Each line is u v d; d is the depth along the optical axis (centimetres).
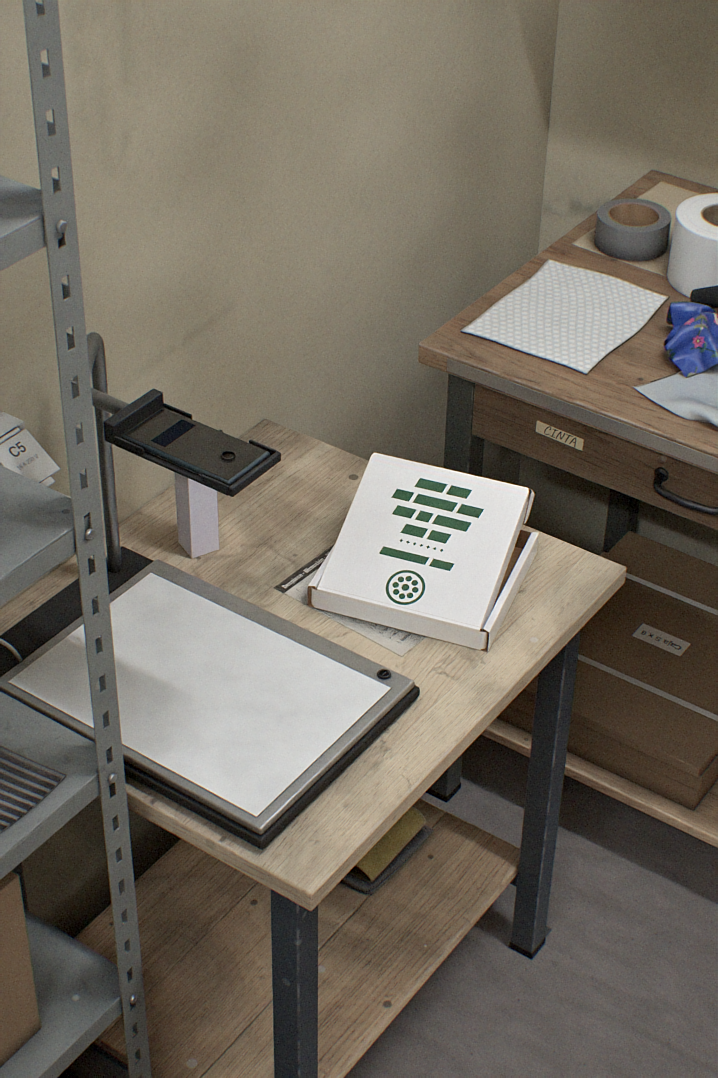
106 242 218.3
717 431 234.3
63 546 165.8
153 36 211.7
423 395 303.0
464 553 225.4
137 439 191.4
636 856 295.0
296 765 200.3
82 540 167.5
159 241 227.0
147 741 203.1
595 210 308.3
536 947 277.3
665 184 292.6
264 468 188.3
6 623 224.4
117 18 205.3
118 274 222.5
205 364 245.5
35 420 219.3
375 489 232.0
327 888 192.3
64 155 146.0
